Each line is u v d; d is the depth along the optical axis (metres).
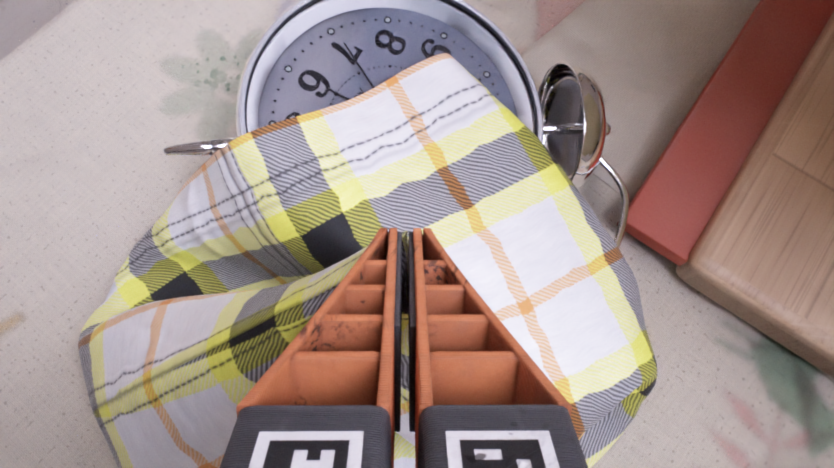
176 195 0.255
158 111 0.266
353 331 0.100
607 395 0.195
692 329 0.245
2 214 0.250
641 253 0.254
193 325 0.181
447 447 0.071
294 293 0.157
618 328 0.199
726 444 0.233
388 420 0.077
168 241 0.230
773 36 0.265
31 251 0.246
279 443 0.071
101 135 0.261
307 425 0.074
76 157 0.258
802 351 0.231
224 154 0.200
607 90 0.275
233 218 0.210
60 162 0.257
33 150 0.258
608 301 0.201
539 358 0.194
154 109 0.266
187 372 0.169
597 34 0.283
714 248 0.229
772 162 0.240
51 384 0.231
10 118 0.262
